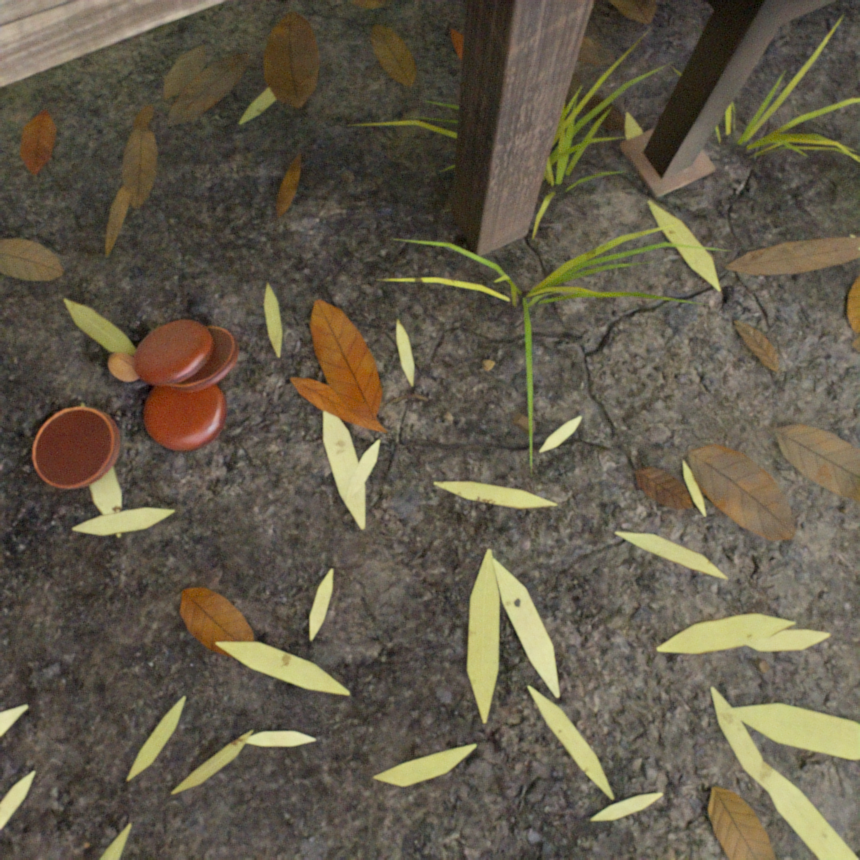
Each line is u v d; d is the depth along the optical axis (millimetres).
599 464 474
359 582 452
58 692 435
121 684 436
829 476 465
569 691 430
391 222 536
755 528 456
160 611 449
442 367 498
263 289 520
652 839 404
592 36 587
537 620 441
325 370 496
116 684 436
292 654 439
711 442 477
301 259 527
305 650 440
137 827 411
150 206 545
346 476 473
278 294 518
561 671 433
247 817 412
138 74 585
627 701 427
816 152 547
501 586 448
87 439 471
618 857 402
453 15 598
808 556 452
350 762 420
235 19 601
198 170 554
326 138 561
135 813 413
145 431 487
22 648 444
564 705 427
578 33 334
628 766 416
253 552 460
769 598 444
